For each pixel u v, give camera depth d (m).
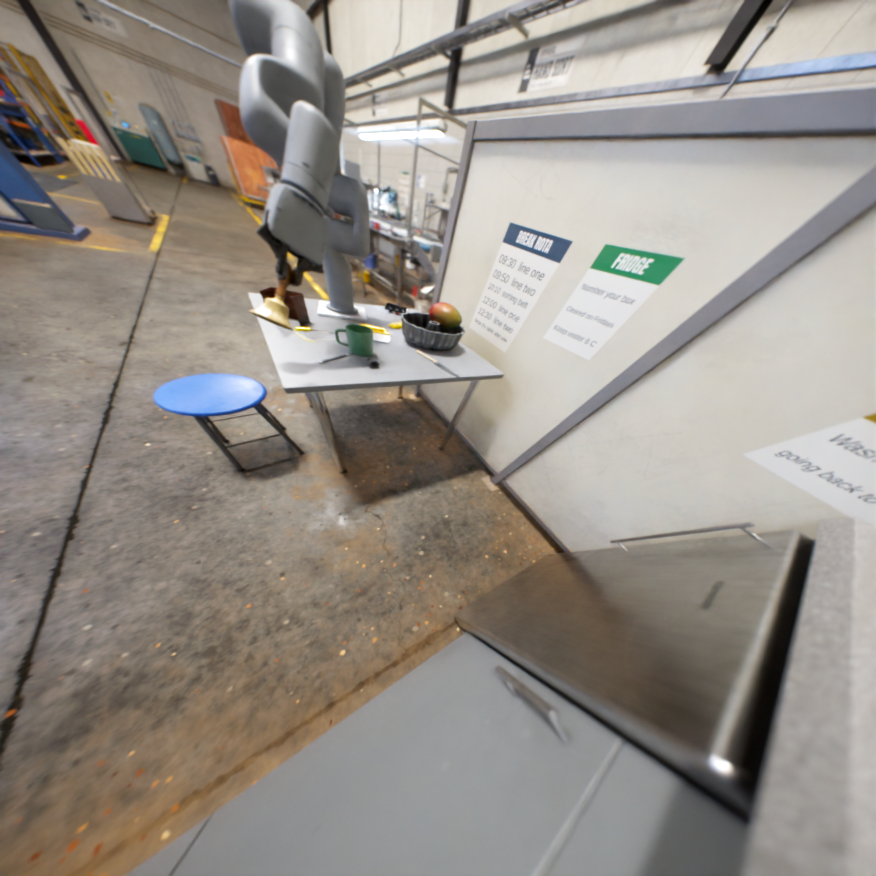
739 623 0.290
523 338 0.839
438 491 1.219
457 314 0.853
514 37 2.814
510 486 1.213
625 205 0.509
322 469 1.158
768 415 0.452
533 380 0.869
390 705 0.511
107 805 0.478
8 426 0.970
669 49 2.001
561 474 0.919
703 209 0.429
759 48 1.704
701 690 0.236
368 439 1.372
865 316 0.346
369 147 5.903
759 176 0.374
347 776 0.374
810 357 0.394
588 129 0.508
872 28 1.420
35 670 0.572
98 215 3.303
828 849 0.130
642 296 0.539
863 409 0.372
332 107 0.522
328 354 0.695
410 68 4.130
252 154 6.657
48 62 7.332
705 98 1.947
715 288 0.450
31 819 0.453
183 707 0.581
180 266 2.630
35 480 0.855
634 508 0.730
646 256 0.510
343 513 1.023
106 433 1.042
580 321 0.665
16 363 1.202
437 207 4.245
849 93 0.301
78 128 8.340
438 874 0.216
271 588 0.784
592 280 0.607
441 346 0.865
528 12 2.476
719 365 0.480
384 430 1.458
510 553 1.063
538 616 0.532
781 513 0.483
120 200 3.208
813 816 0.142
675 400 0.557
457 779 0.292
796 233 0.360
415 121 2.238
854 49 1.475
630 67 2.200
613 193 0.518
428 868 0.223
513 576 0.941
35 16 6.653
